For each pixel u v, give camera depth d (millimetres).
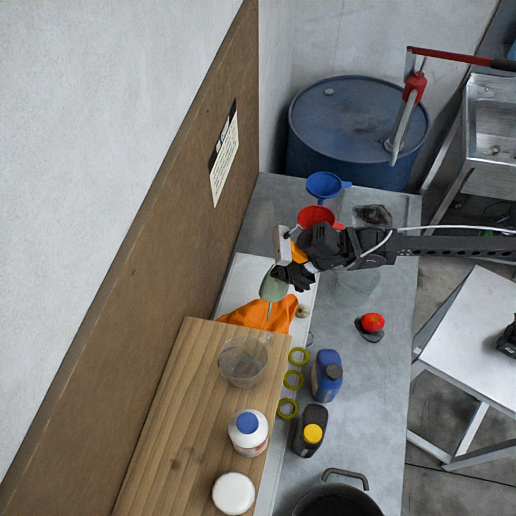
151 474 891
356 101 1991
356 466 1165
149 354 884
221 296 1422
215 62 948
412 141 1862
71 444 630
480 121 2060
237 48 1048
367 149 1834
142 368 861
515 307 1401
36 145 457
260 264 1488
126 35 584
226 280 1456
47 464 574
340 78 2066
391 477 1152
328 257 952
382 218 1594
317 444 1009
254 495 866
